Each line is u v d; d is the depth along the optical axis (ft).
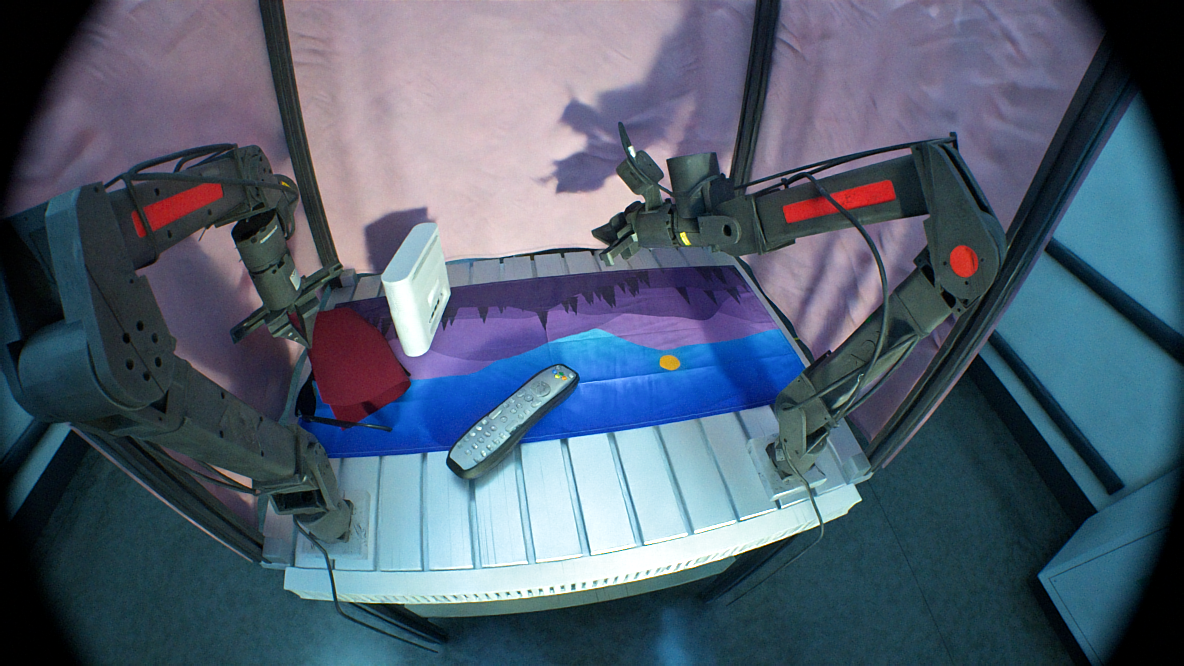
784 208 1.192
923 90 1.086
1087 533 2.738
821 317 2.118
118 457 0.645
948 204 0.689
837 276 1.932
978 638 2.722
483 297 2.474
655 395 1.997
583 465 1.721
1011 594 2.986
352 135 1.968
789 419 1.434
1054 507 3.723
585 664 3.114
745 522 1.544
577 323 2.336
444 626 3.274
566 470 1.744
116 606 2.397
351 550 1.301
